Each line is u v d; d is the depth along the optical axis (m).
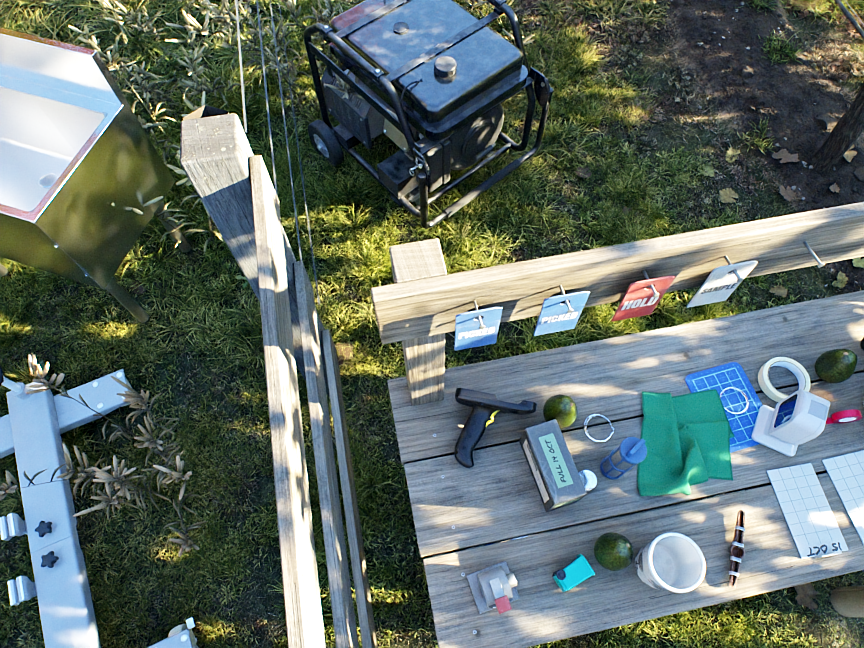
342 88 2.249
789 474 1.171
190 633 1.754
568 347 1.301
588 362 1.285
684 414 1.230
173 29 2.998
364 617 1.436
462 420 1.232
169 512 1.972
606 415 1.232
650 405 1.236
